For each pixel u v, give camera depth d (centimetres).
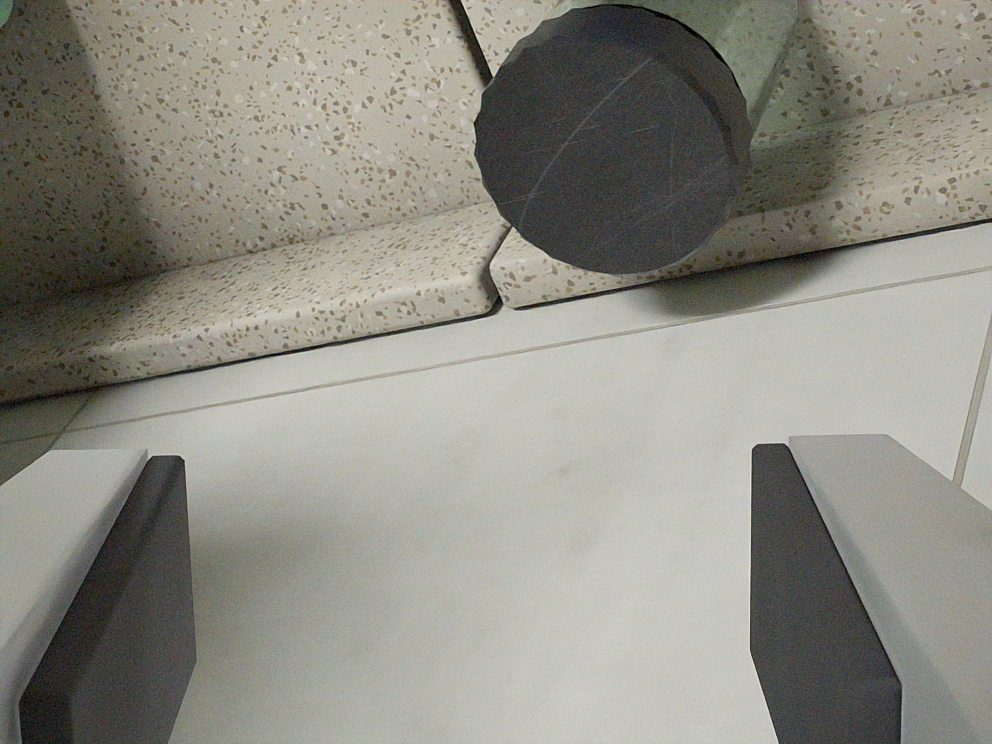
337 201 66.2
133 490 10.6
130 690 9.4
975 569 8.6
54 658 8.4
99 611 8.9
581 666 44.4
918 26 56.7
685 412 51.8
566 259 52.9
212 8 63.7
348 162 65.3
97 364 66.5
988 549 8.9
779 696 10.2
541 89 50.4
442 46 61.9
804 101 59.1
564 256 52.8
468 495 52.5
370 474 55.4
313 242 66.9
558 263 58.7
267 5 63.0
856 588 9.1
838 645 8.4
